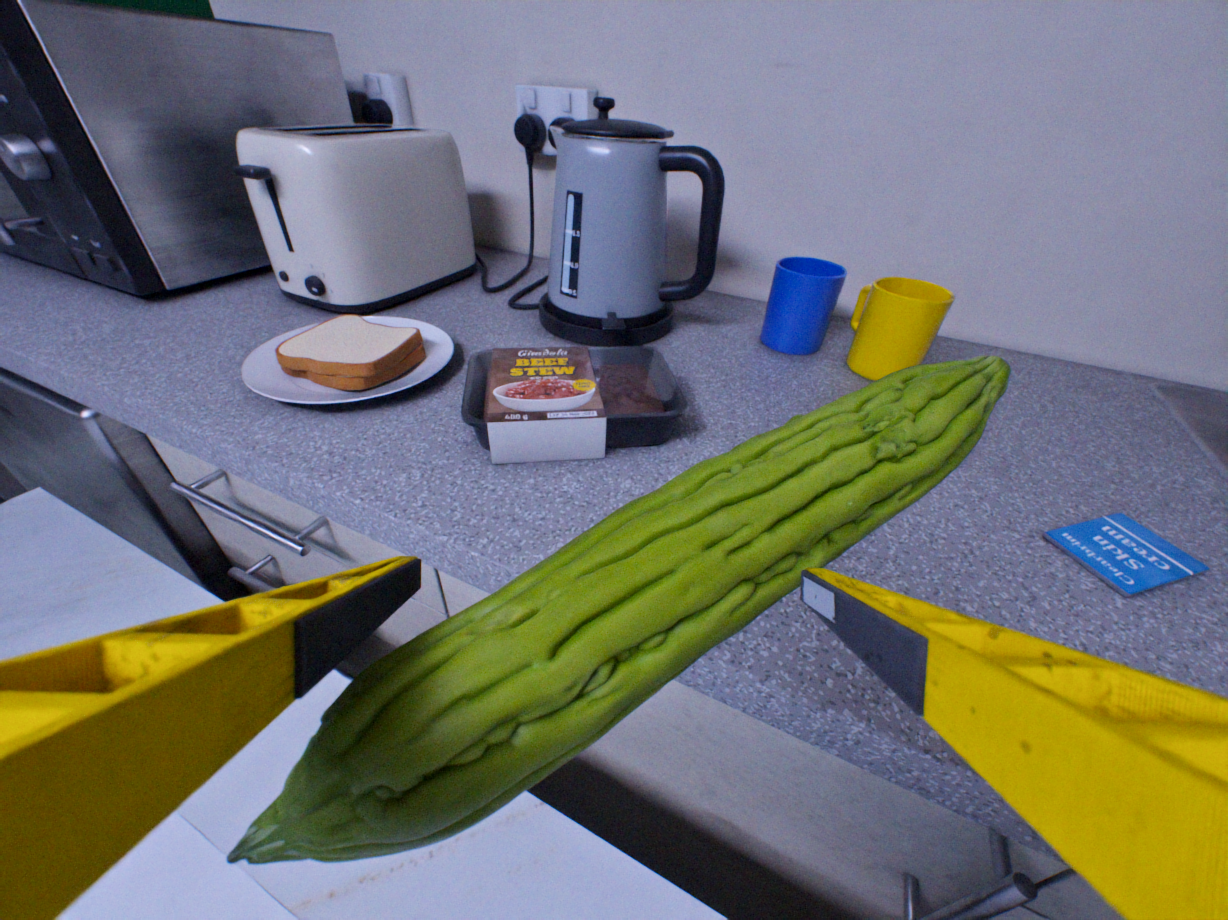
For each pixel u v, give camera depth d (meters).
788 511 0.103
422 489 0.379
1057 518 0.390
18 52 0.477
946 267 0.640
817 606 0.092
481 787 0.073
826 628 0.299
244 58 0.635
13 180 0.590
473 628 0.081
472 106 0.794
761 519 0.100
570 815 0.690
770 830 0.450
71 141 0.524
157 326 0.581
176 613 0.468
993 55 0.524
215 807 0.350
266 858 0.069
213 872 0.321
